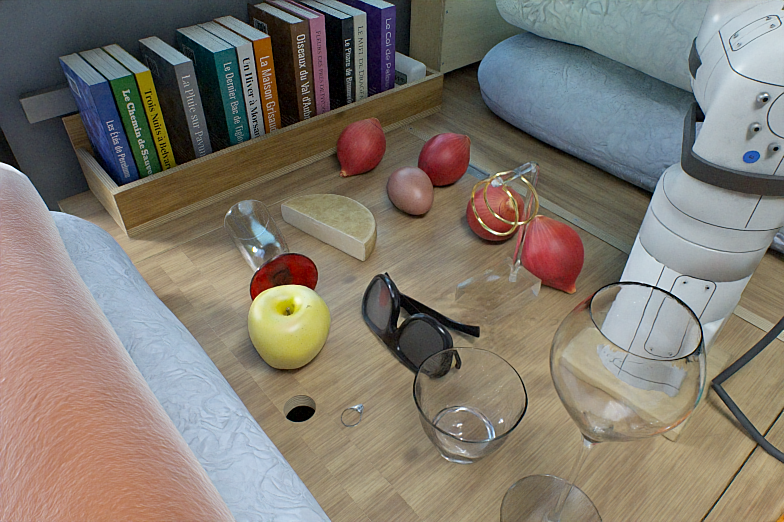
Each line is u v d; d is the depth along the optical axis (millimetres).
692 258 426
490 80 903
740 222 395
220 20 770
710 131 365
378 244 710
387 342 571
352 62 835
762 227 396
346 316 616
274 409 525
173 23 757
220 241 711
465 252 700
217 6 783
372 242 681
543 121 850
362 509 455
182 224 737
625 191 807
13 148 718
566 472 481
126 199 684
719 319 464
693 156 379
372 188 805
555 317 618
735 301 459
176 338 456
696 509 457
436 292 646
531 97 850
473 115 980
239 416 398
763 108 341
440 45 994
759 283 663
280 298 539
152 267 673
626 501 462
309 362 567
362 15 804
